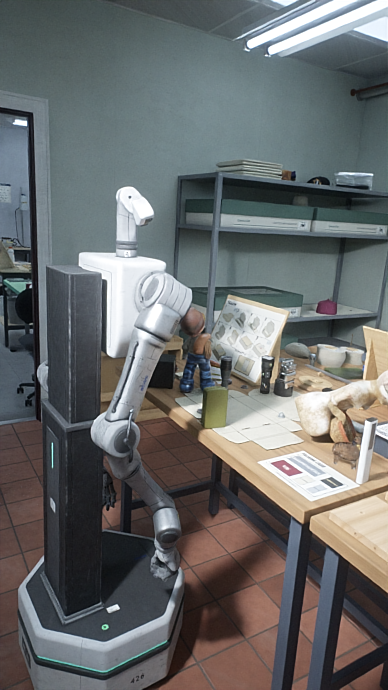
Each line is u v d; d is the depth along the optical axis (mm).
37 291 3287
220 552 2261
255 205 3352
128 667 1494
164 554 1425
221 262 3979
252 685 1634
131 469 1287
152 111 3380
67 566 1466
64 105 3088
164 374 1857
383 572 947
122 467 1274
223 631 1834
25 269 5251
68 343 1313
